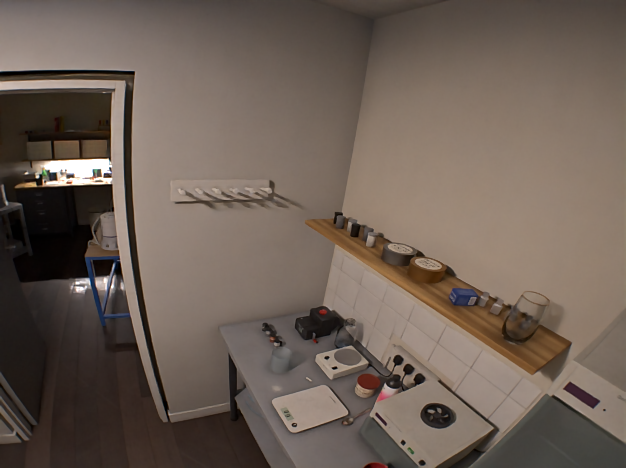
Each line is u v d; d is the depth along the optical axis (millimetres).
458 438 718
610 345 381
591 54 521
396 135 1128
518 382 751
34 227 3582
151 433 1504
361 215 1357
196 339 1437
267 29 985
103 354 2048
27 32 666
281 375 1172
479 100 814
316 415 975
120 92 884
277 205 1323
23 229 3058
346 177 1411
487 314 749
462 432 739
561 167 646
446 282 912
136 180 1032
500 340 641
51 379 1700
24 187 3323
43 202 3523
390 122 1146
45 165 3799
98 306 2250
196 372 1529
